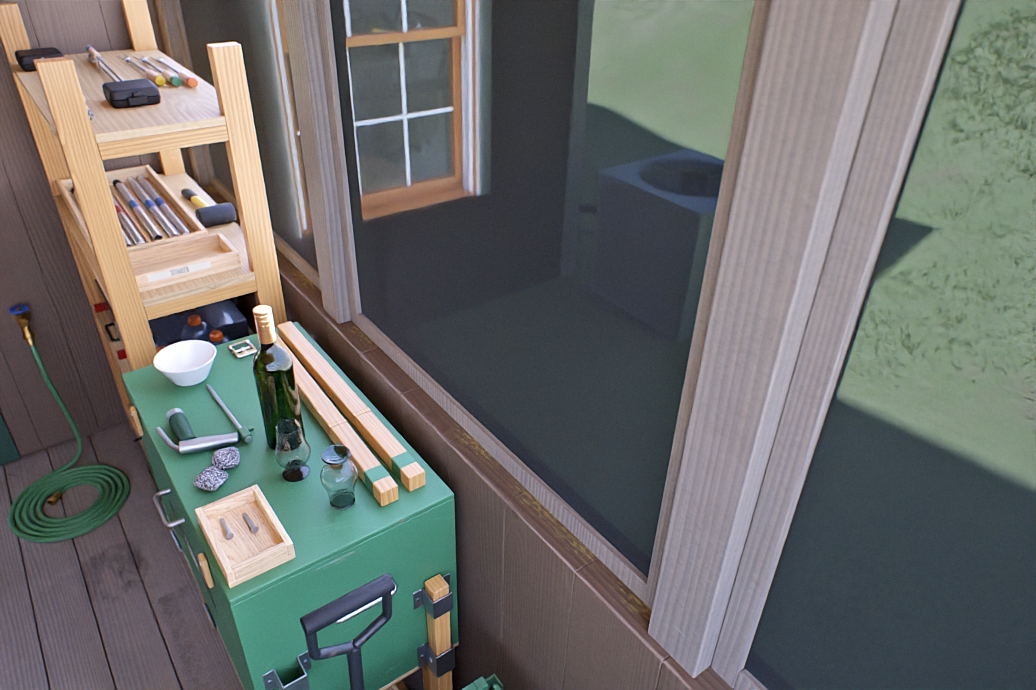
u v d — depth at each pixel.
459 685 1.797
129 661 1.967
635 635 1.051
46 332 2.505
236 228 2.101
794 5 0.586
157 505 1.437
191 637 2.033
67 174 2.276
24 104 2.130
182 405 1.555
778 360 0.710
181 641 2.022
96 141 1.526
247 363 1.695
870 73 0.577
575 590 1.157
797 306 0.682
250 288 1.886
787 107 0.618
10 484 2.521
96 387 2.696
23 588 2.158
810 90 0.597
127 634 2.036
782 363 0.717
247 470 1.390
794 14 0.588
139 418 1.592
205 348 1.654
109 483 2.537
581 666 1.221
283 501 1.323
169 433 1.476
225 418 1.522
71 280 2.479
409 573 1.379
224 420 1.516
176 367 1.643
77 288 2.502
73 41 2.183
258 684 1.264
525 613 1.342
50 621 2.065
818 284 0.687
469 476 1.360
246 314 2.469
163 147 1.610
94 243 1.613
